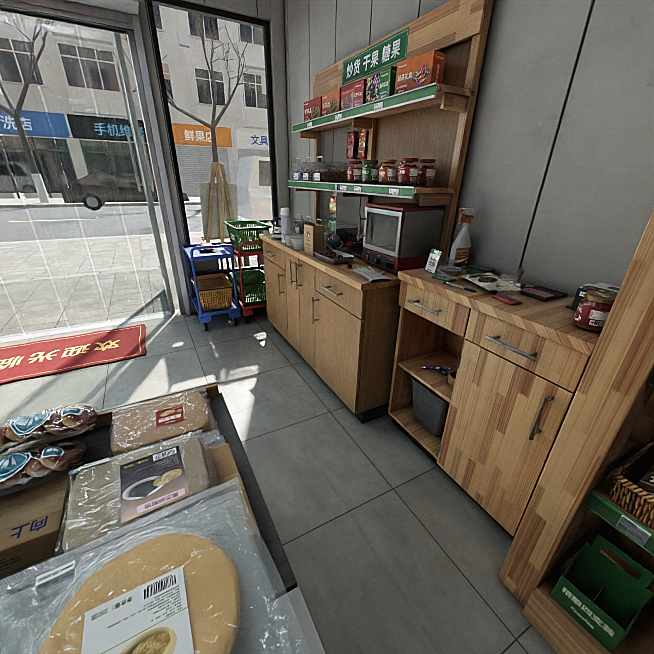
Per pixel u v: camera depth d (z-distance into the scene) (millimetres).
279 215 3342
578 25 1050
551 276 1263
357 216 2332
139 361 2428
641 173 985
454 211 1563
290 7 2604
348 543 1252
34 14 2099
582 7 1033
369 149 1985
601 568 927
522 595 1071
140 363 2403
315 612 1052
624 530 798
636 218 1014
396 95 1460
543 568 983
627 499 786
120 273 4528
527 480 1107
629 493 780
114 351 2545
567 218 1179
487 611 1064
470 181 1492
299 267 2085
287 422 1859
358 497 1432
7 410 1906
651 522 759
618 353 716
